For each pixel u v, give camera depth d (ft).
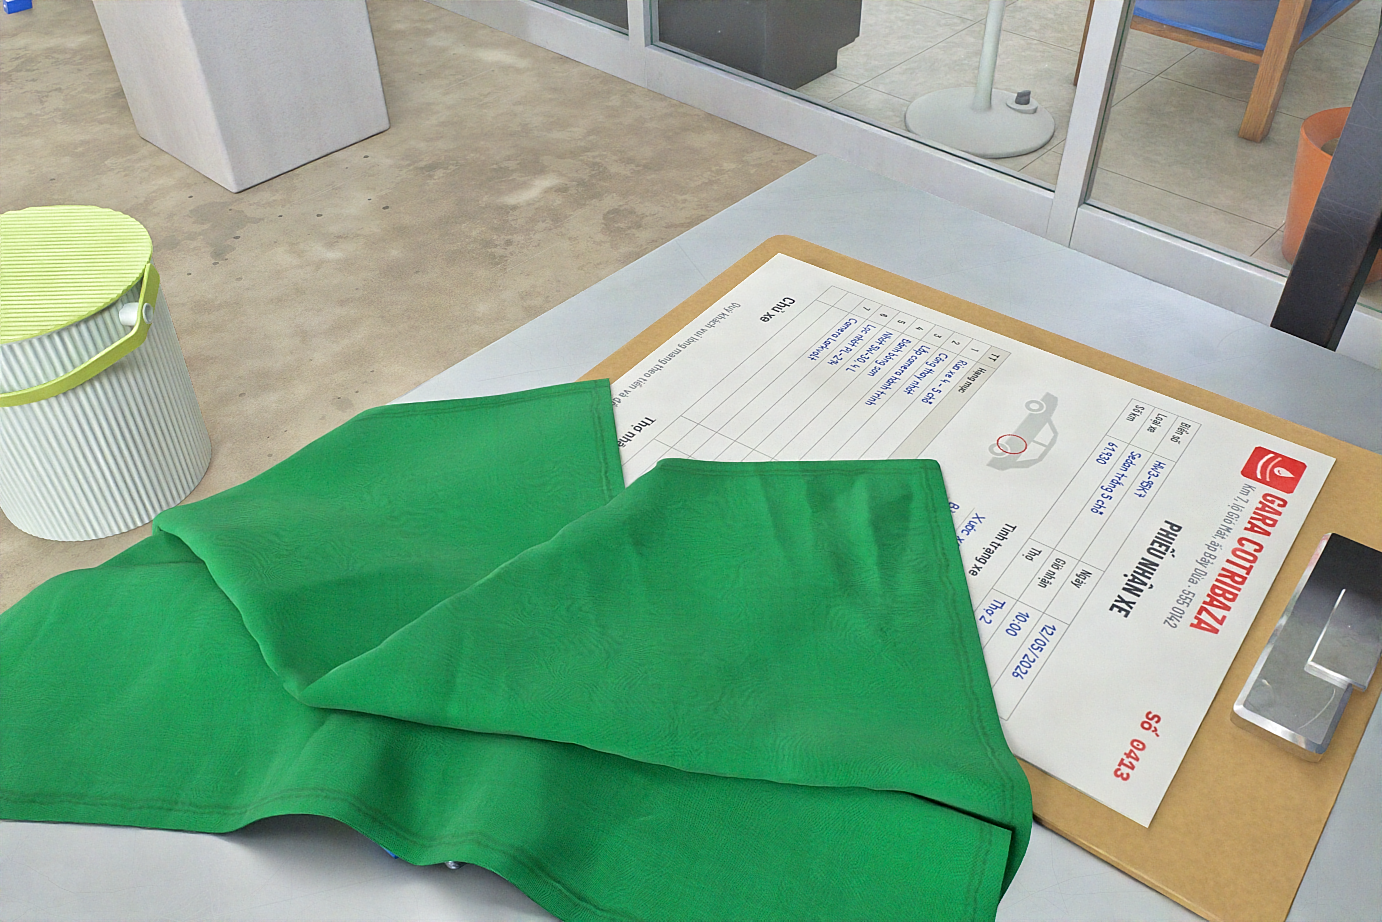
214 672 1.287
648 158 8.427
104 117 9.011
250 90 7.827
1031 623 1.341
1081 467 1.535
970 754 1.174
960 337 1.749
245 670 1.279
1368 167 2.068
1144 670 1.290
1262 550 1.421
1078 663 1.298
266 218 7.866
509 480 1.524
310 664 1.271
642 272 1.917
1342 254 2.173
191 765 1.227
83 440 5.279
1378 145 2.039
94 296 5.054
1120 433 1.584
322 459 1.576
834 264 1.907
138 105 8.442
